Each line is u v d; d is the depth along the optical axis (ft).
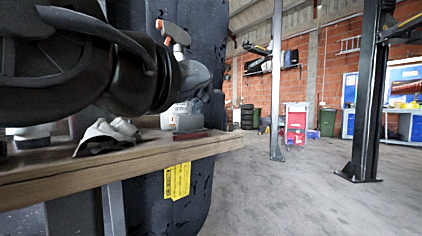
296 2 16.785
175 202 2.086
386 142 11.699
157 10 1.337
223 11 1.794
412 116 10.946
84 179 0.438
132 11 1.233
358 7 14.061
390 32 4.701
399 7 12.361
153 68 0.302
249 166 7.476
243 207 4.397
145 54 0.267
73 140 0.827
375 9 5.255
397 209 4.292
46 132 0.693
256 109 20.492
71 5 0.173
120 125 0.659
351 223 3.778
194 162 2.124
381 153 9.529
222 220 3.891
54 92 0.169
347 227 3.652
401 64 12.475
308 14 17.330
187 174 2.095
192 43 1.644
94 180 0.454
